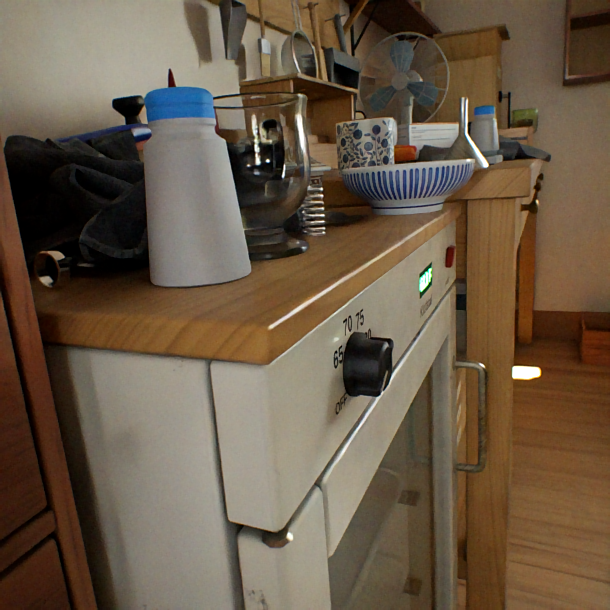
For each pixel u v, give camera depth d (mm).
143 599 304
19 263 231
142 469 276
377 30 2092
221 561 269
